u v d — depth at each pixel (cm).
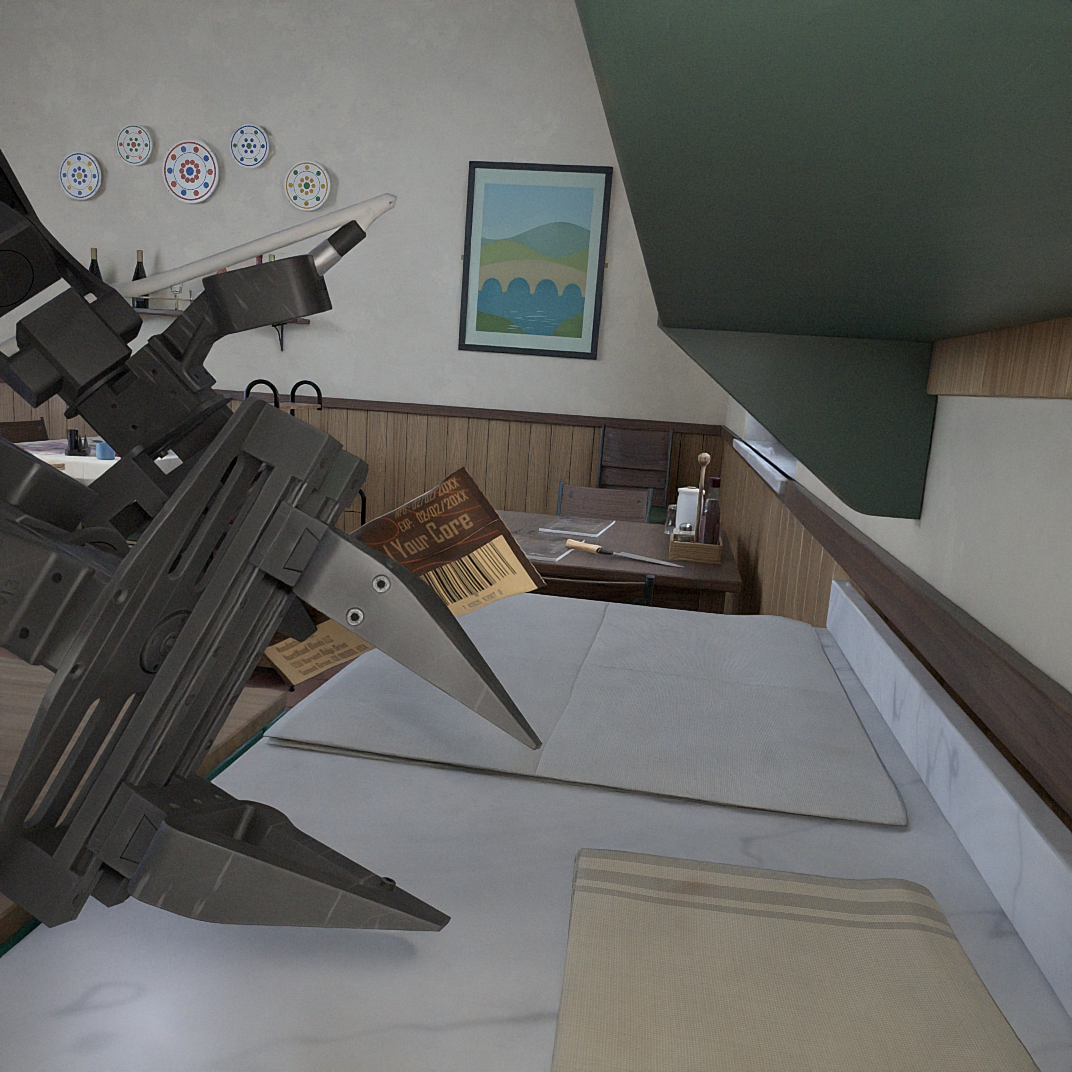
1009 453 65.0
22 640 22.6
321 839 51.3
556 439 447.9
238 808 26.3
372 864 49.1
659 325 86.8
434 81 428.5
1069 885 41.2
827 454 86.3
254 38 438.8
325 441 24.6
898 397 84.4
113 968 39.4
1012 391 62.0
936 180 23.4
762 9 13.7
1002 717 56.7
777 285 47.8
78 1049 34.7
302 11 433.0
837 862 52.5
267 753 62.1
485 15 419.9
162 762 26.3
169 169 453.5
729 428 399.7
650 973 40.8
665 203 28.5
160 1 443.2
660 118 19.6
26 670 75.3
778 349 85.4
